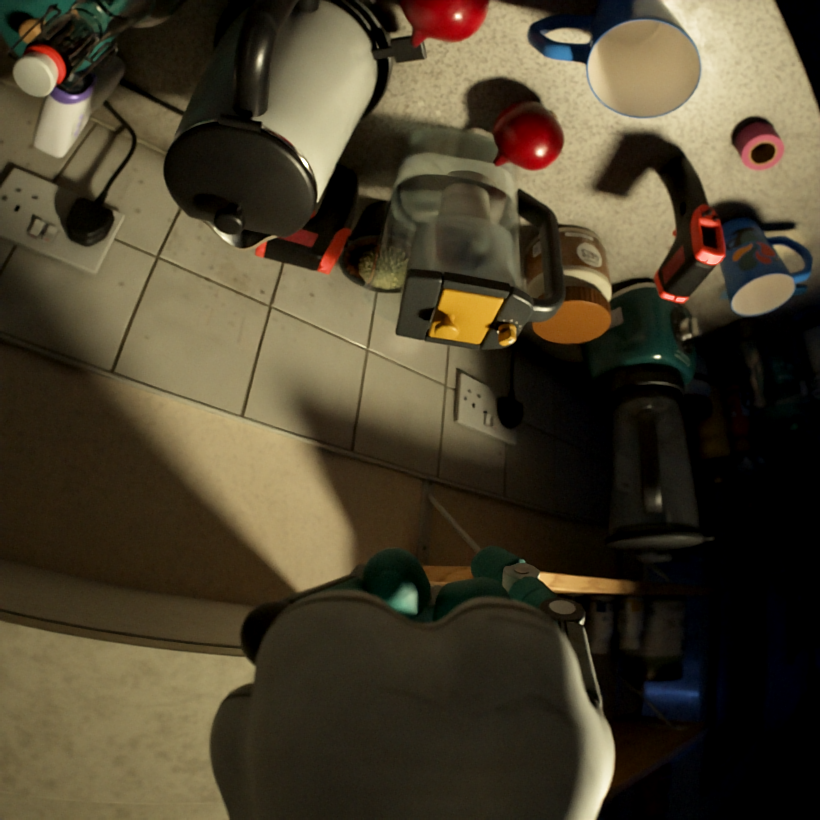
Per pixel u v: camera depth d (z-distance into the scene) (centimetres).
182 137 26.8
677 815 101.5
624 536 58.9
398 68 41.1
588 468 98.6
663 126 43.0
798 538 233.9
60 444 39.2
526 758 7.3
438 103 44.8
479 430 76.9
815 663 305.3
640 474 56.3
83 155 44.3
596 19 29.5
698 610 127.4
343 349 63.7
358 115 37.1
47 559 35.9
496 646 8.8
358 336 65.9
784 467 238.6
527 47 37.5
